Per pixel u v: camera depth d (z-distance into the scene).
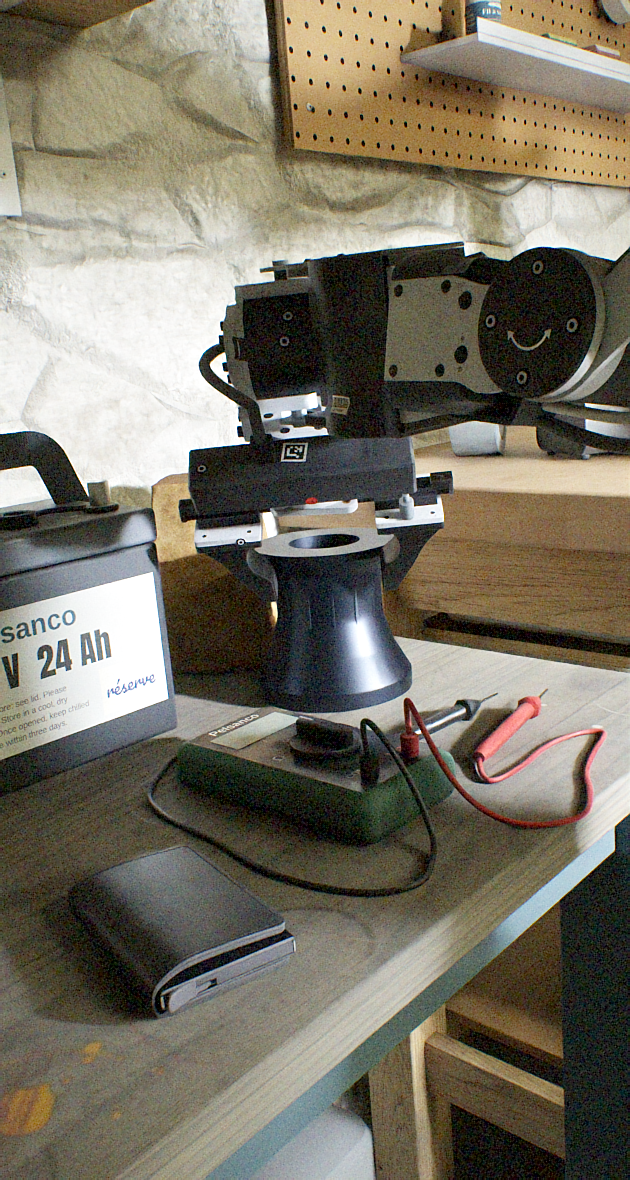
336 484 0.570
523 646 1.043
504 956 1.330
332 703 0.728
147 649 0.695
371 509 0.993
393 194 1.168
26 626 0.628
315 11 1.012
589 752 0.631
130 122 0.894
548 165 1.362
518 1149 1.334
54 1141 0.352
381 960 0.438
